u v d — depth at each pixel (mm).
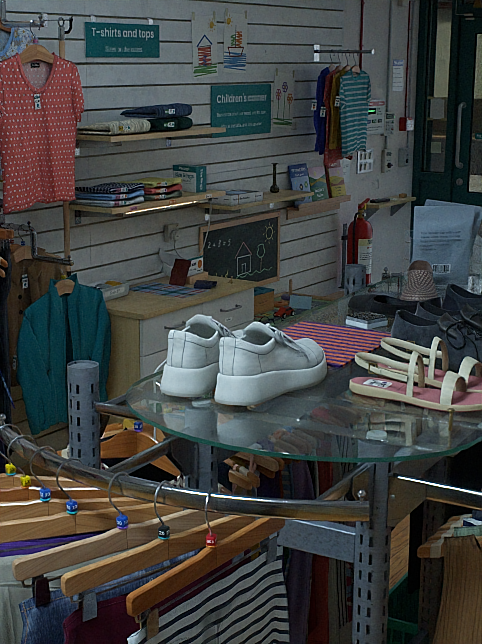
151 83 5304
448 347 2073
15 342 4585
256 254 6243
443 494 1709
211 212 5797
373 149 7276
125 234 5293
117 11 5039
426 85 7689
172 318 4949
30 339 4342
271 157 6258
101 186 5005
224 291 5239
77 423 2024
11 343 4554
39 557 1613
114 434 2309
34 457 1773
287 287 6589
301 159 6528
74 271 5050
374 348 2214
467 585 1855
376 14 7084
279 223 6392
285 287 6570
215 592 1640
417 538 3227
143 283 5400
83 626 1576
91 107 4981
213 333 2021
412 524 3211
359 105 6484
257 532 1697
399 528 4547
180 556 1742
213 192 5383
